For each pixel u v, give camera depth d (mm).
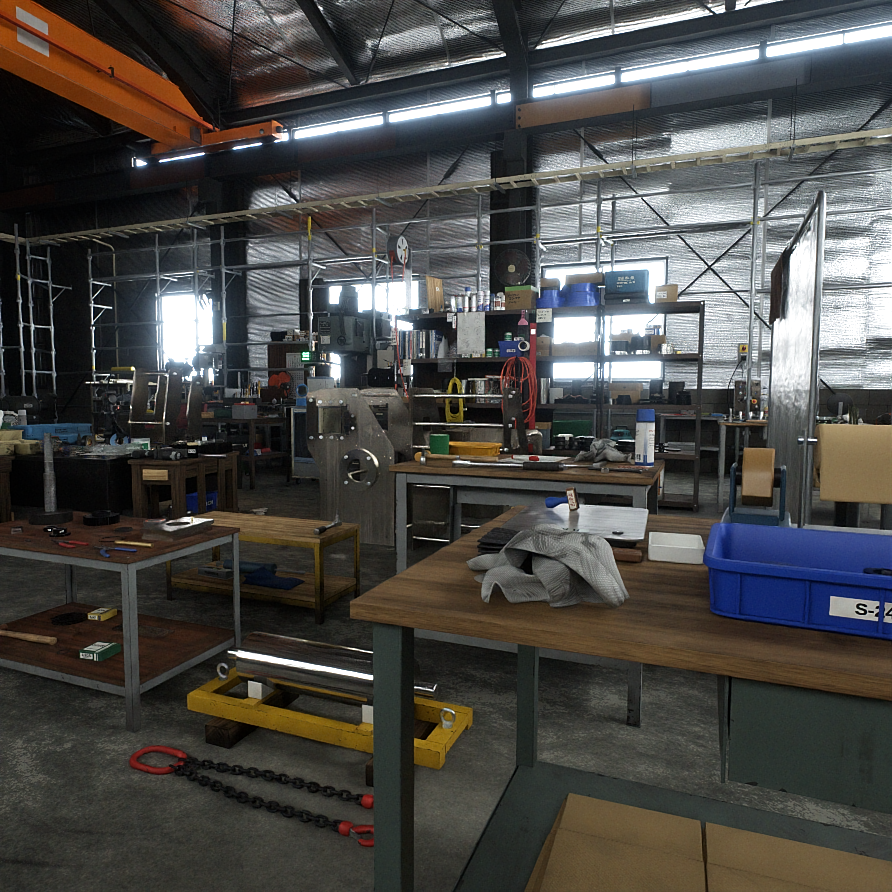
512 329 7155
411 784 849
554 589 766
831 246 8427
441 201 10408
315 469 7623
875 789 621
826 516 5862
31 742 2009
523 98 9426
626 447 6303
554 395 6817
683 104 8398
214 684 2162
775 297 3616
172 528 2289
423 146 9852
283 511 5999
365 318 9762
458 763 1904
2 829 1607
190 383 5594
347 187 11029
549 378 6643
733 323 8926
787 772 649
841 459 1150
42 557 2175
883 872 1132
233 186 11891
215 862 1497
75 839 1572
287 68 10737
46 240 12814
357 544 3348
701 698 2320
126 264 13028
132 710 2059
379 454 4641
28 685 2401
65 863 1492
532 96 9727
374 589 856
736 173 8784
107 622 2613
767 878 1117
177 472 4511
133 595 2046
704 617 753
